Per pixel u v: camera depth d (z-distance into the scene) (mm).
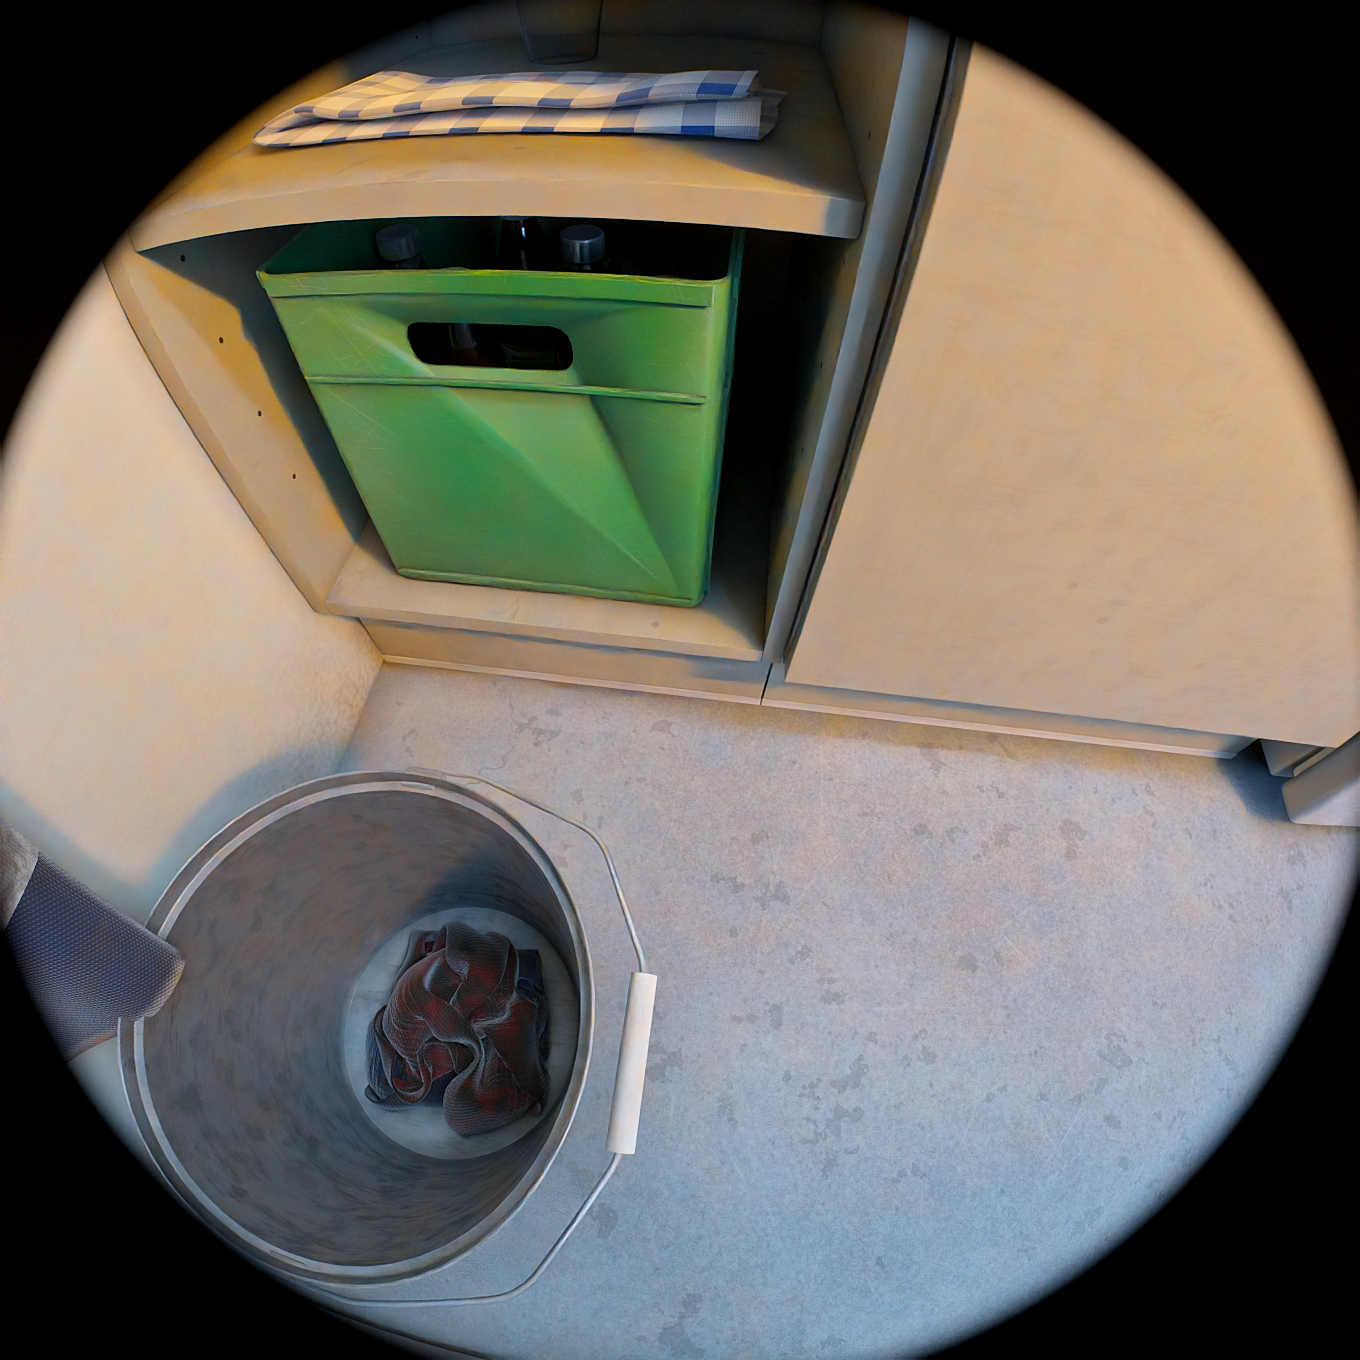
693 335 354
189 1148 298
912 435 329
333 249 407
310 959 484
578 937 359
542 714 704
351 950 531
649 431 415
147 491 376
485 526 512
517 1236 451
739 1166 483
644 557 521
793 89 386
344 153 306
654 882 609
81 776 347
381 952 563
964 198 227
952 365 291
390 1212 355
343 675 656
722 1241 453
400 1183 412
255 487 457
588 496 471
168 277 331
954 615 449
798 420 477
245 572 486
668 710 710
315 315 361
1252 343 245
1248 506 325
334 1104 467
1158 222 214
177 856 438
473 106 300
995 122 199
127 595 372
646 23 522
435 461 458
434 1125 489
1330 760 546
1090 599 414
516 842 394
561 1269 439
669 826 639
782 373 691
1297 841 630
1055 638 455
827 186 269
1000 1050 530
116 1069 365
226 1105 356
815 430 375
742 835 635
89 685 349
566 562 538
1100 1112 497
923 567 412
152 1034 324
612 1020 543
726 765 676
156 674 405
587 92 296
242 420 430
